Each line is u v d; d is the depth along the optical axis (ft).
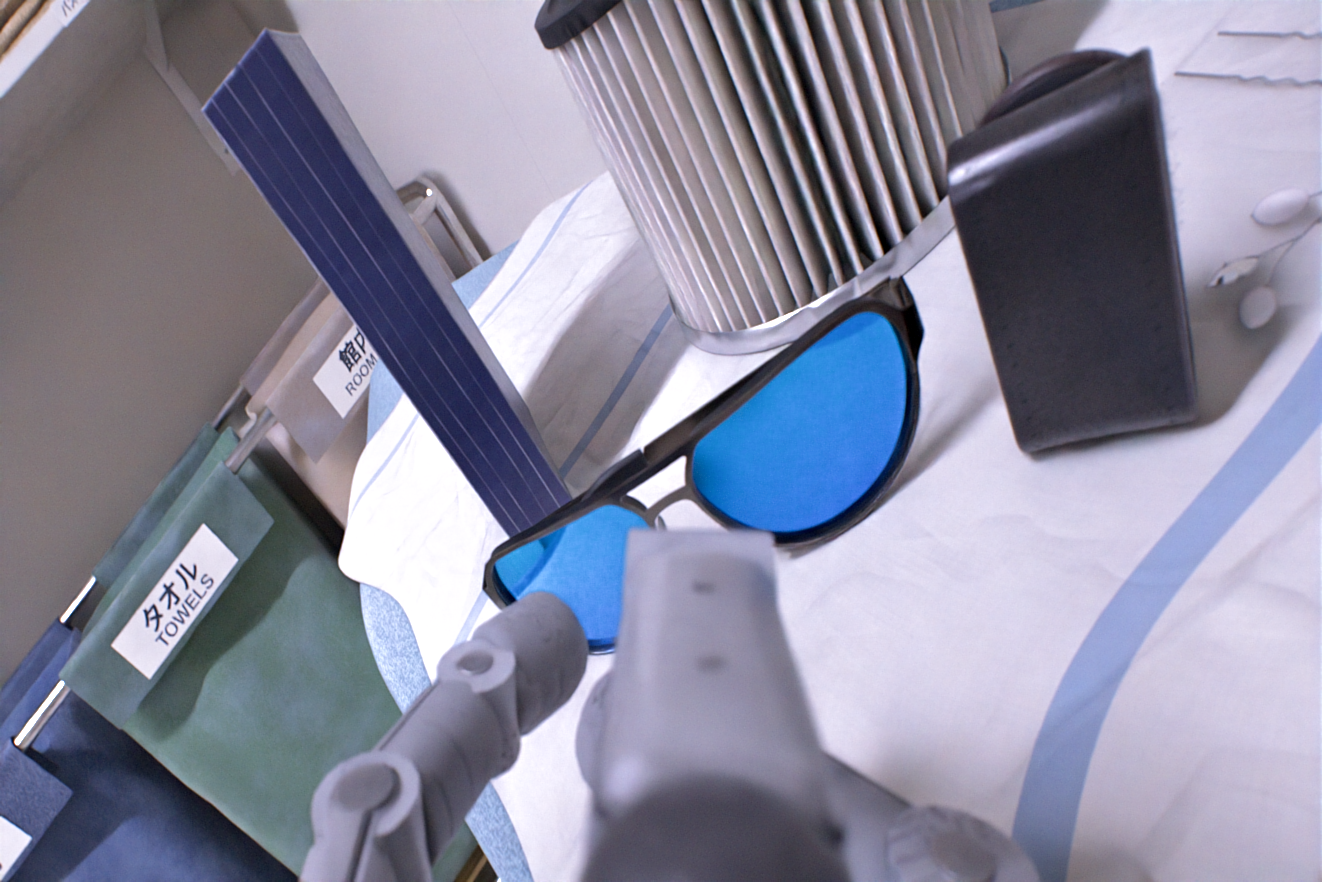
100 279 4.004
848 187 0.779
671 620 0.209
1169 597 0.456
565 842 0.684
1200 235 0.579
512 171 2.849
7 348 3.867
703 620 0.206
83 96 3.579
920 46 0.731
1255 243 0.545
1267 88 0.611
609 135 0.857
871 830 0.319
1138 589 0.471
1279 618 0.413
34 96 3.022
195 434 4.363
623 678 0.188
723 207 0.816
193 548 3.082
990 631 0.522
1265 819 0.372
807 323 0.844
